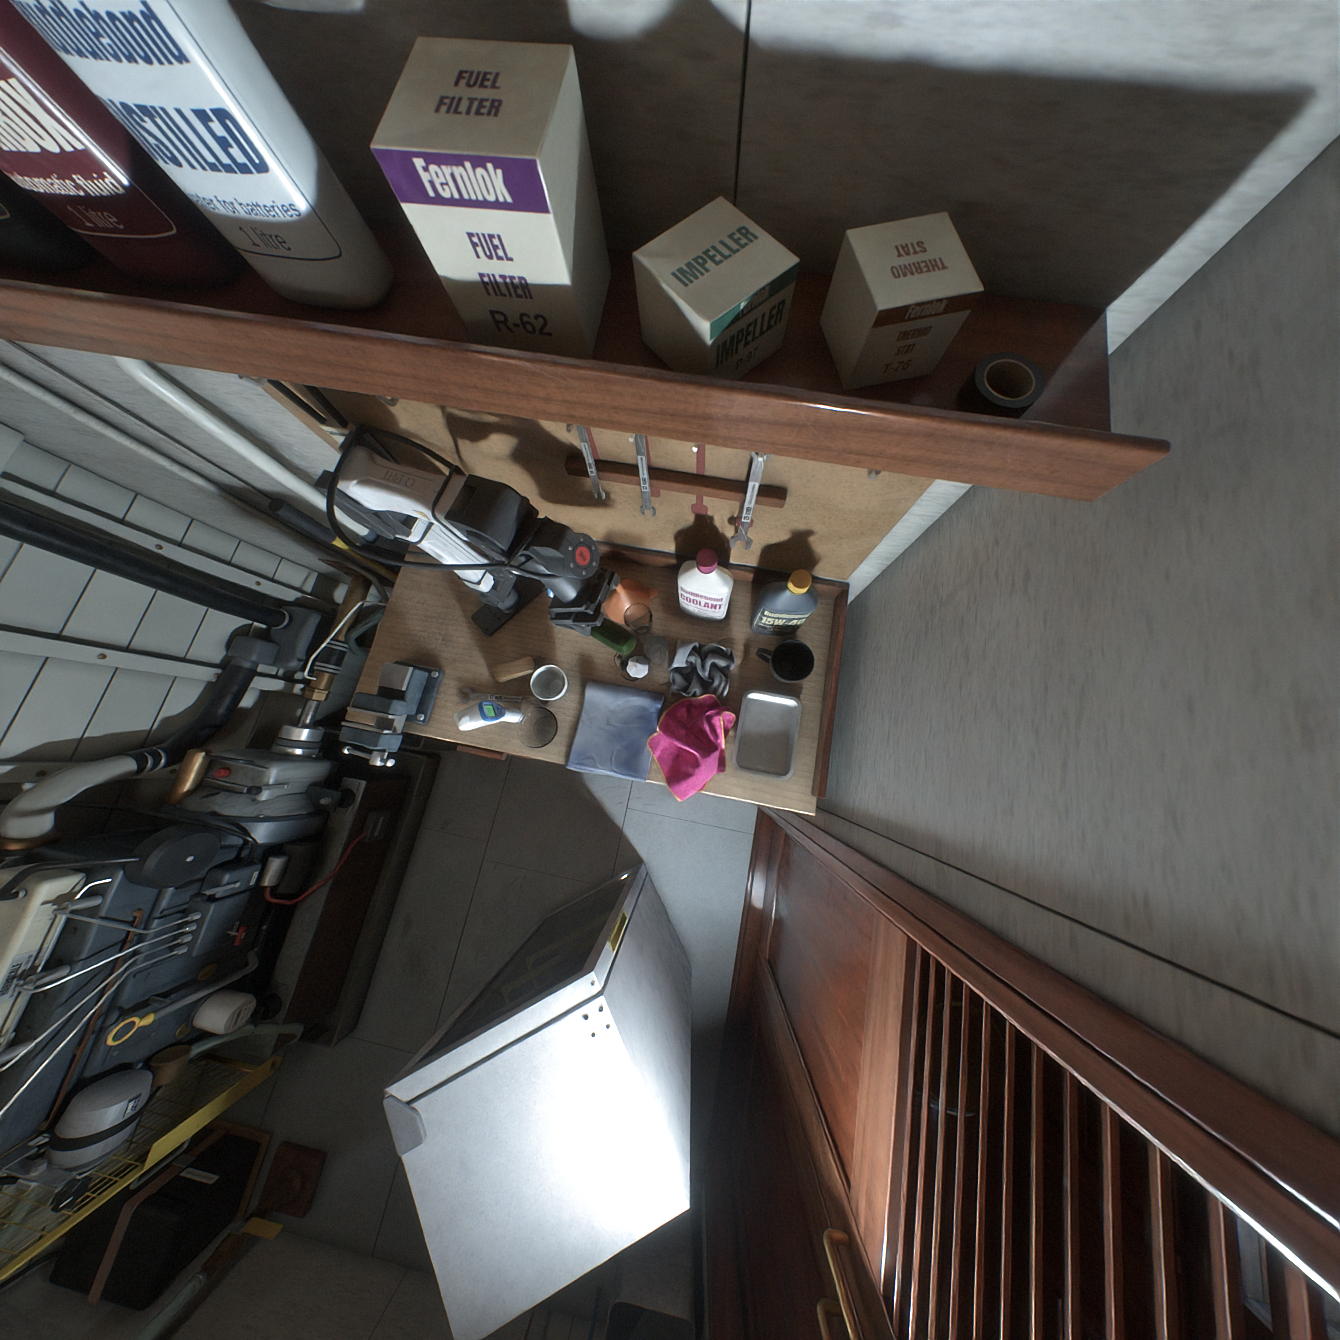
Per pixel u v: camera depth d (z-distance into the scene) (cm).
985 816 41.9
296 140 26.7
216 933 110.8
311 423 68.1
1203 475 27.8
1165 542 29.4
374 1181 144.4
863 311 27.8
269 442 78.8
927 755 54.3
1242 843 22.5
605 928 105.0
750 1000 152.3
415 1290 133.9
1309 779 20.5
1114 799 29.6
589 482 69.1
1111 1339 30.1
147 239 32.4
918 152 27.6
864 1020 73.0
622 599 88.1
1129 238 29.7
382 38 27.3
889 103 25.9
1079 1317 32.5
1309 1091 18.8
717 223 28.2
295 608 154.3
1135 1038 24.9
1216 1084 21.1
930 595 61.2
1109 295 33.0
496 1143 76.2
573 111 25.1
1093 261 31.2
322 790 138.8
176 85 23.1
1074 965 30.3
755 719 87.4
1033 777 37.0
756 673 89.9
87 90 26.9
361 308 34.8
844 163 28.8
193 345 33.6
